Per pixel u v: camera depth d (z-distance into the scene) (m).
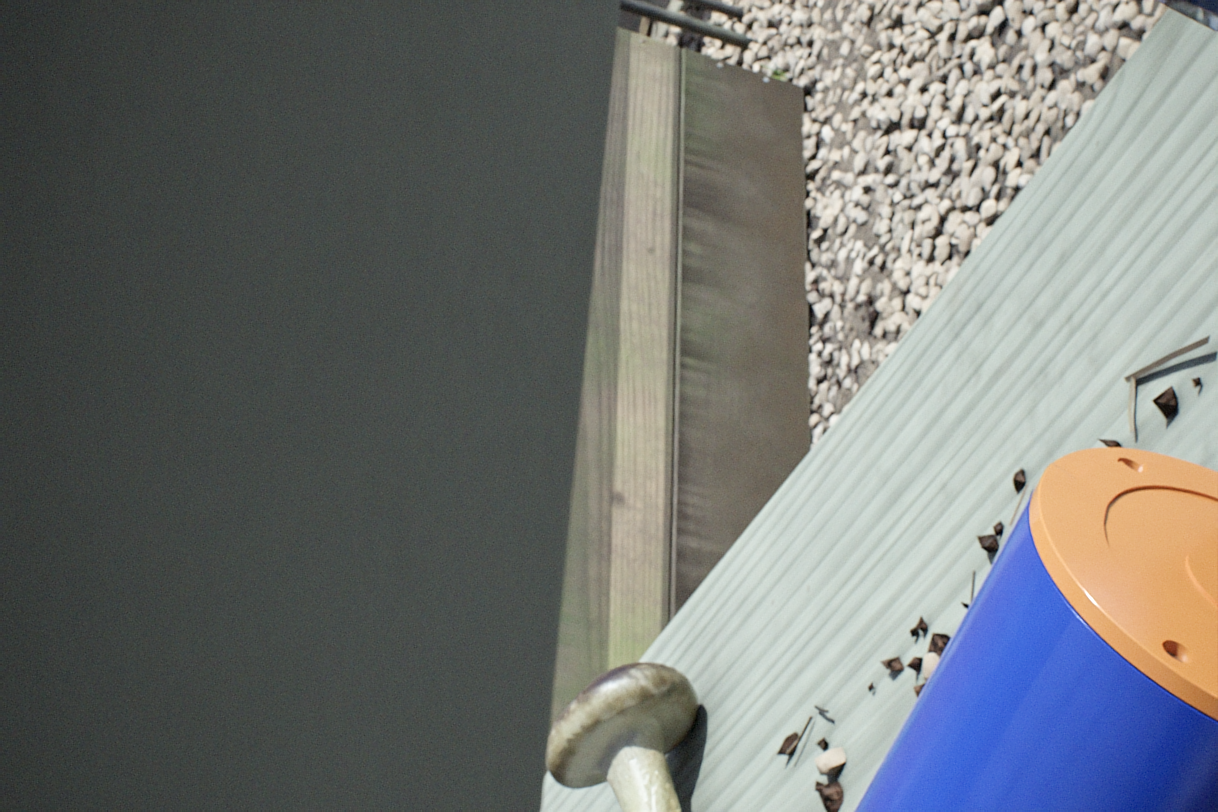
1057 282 0.450
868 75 2.744
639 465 2.531
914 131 2.594
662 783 0.550
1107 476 0.319
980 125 2.438
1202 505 0.323
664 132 2.812
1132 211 0.429
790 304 2.740
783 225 2.804
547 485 0.055
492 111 0.051
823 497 0.532
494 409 0.052
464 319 0.051
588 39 0.055
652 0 3.697
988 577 0.316
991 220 2.359
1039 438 0.442
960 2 2.579
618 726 0.554
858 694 0.489
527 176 0.053
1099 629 0.289
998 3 2.478
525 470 0.054
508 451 0.053
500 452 0.053
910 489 0.490
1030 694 0.298
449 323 0.050
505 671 0.054
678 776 0.573
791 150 2.878
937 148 2.512
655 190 2.756
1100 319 0.431
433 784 0.051
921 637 0.468
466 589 0.052
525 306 0.053
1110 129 0.445
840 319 2.652
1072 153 0.458
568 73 0.054
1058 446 0.434
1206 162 0.408
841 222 2.712
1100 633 0.289
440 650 0.051
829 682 0.504
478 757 0.053
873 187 2.655
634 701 0.551
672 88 2.858
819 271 2.763
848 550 0.512
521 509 0.054
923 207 2.521
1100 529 0.305
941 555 0.469
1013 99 2.376
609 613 2.415
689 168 2.796
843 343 2.616
